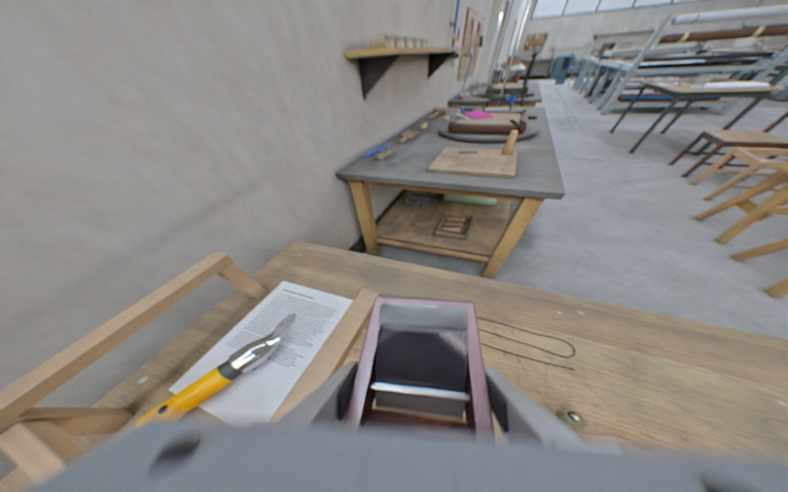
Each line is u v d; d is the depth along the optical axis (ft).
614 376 1.175
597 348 1.288
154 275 1.834
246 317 1.585
